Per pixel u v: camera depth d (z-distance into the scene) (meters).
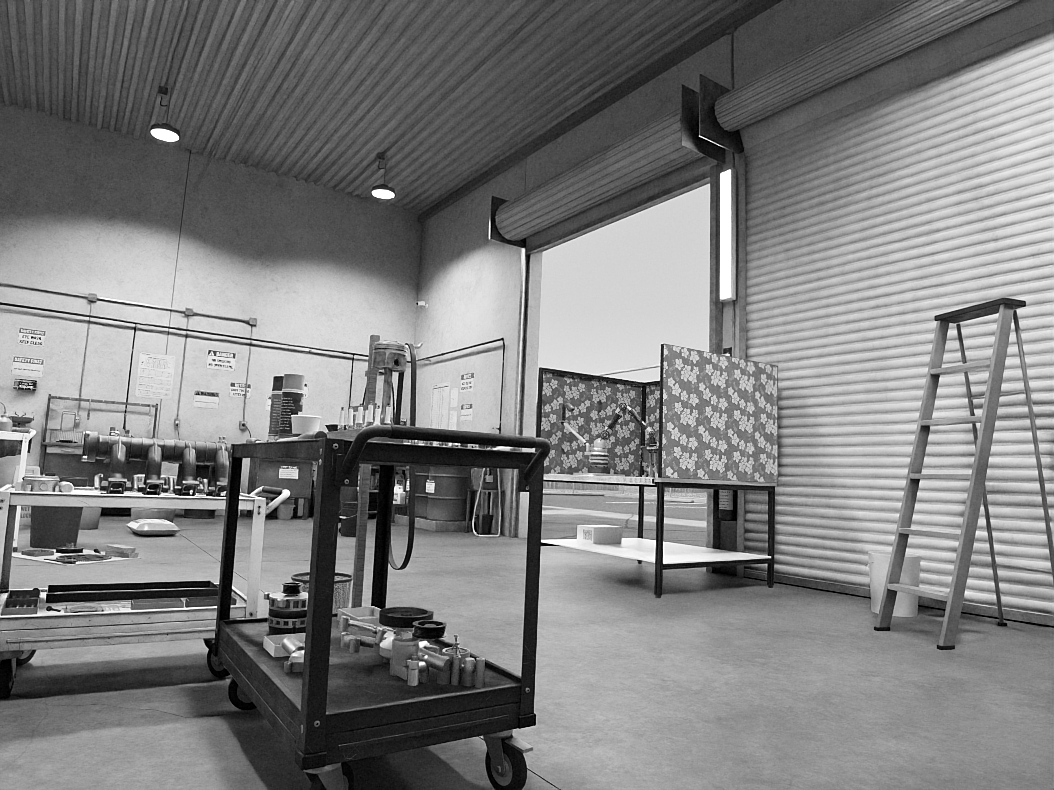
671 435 4.578
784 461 5.379
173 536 6.637
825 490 5.062
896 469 4.643
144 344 9.211
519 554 6.607
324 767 1.366
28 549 5.133
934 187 4.607
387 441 1.514
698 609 4.085
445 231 11.010
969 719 2.203
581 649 3.017
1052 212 3.993
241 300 9.990
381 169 10.092
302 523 8.977
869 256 4.960
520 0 6.314
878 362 4.829
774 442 5.168
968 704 2.363
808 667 2.832
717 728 2.085
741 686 2.536
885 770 1.787
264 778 1.604
